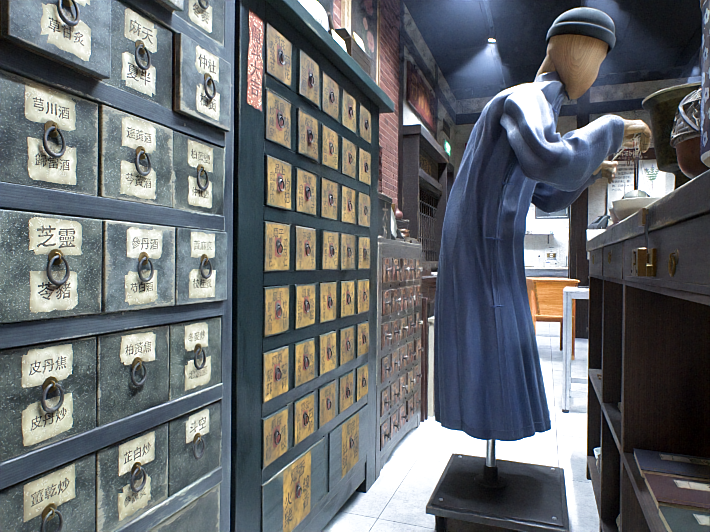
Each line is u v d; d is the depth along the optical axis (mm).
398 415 2439
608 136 1472
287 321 1365
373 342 2067
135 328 878
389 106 2094
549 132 1477
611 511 1612
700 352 1136
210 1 1044
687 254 661
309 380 1498
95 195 784
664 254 789
